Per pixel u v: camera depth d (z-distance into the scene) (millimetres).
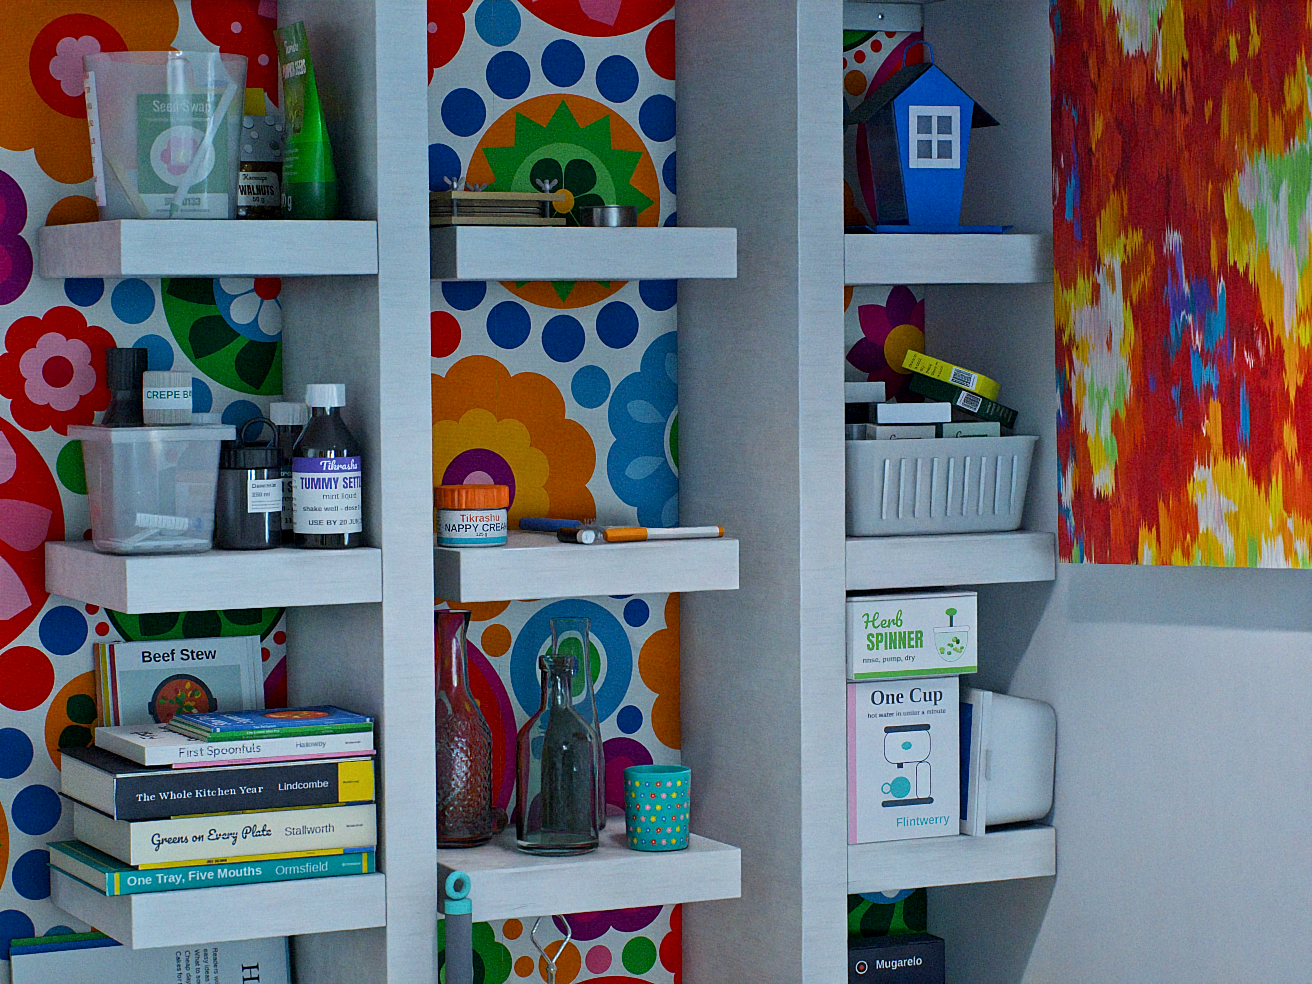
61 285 3298
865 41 3675
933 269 3405
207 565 3086
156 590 3066
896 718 3413
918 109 3454
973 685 3651
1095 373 3340
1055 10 3396
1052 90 3404
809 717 3365
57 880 3295
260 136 3322
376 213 3146
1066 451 3391
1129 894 3388
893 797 3416
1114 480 3313
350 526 3163
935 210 3468
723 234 3322
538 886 3266
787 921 3402
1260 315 3090
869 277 3373
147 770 3078
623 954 3597
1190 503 3196
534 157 3510
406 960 3188
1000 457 3469
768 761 3429
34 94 3278
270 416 3267
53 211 3291
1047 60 3479
